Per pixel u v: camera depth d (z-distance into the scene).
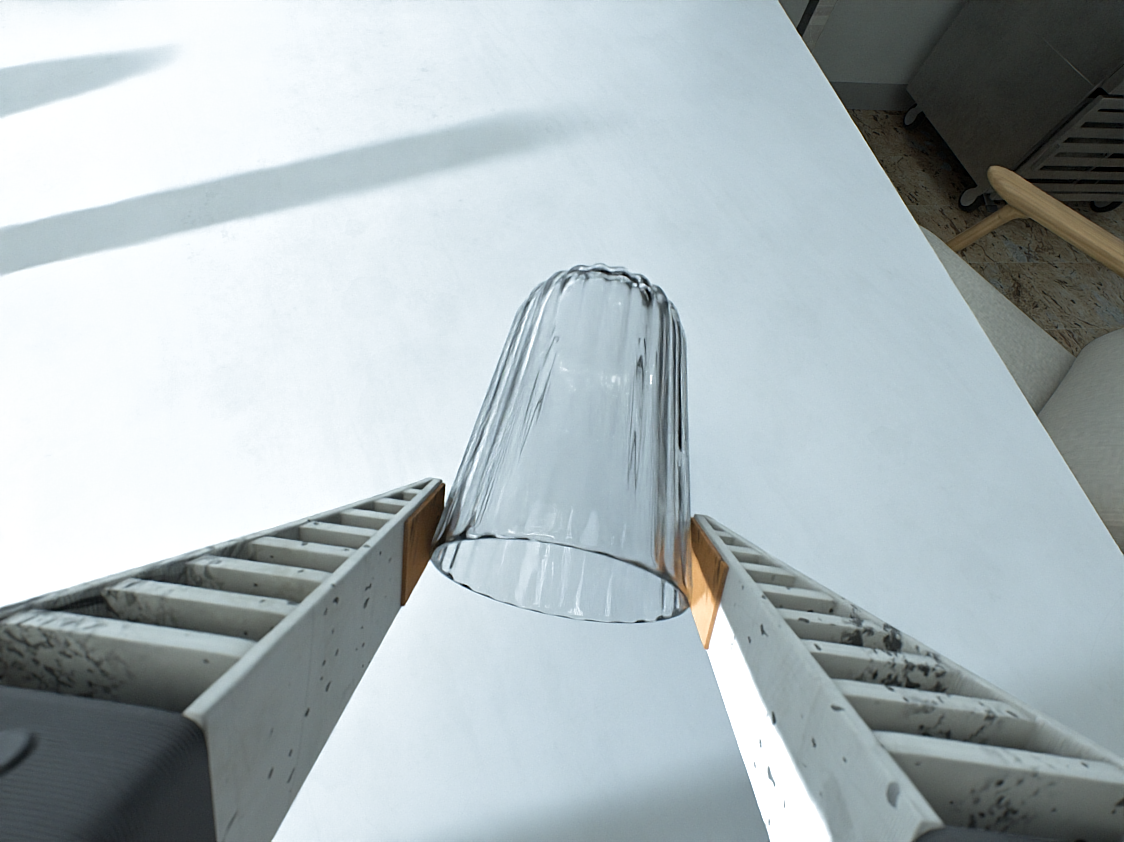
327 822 0.194
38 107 0.393
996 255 1.592
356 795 0.199
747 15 0.567
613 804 0.203
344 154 0.393
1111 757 0.050
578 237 0.366
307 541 0.081
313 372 0.293
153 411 0.273
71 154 0.369
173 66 0.434
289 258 0.335
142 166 0.368
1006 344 0.842
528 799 0.202
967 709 0.055
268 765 0.052
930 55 1.723
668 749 0.214
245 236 0.342
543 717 0.216
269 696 0.050
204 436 0.268
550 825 0.199
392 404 0.286
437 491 0.108
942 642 0.245
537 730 0.214
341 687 0.070
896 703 0.055
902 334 0.343
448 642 0.228
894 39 1.741
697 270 0.359
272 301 0.316
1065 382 0.768
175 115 0.401
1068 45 1.301
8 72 0.412
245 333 0.303
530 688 0.222
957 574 0.262
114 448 0.261
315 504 0.255
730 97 0.478
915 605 0.252
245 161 0.380
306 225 0.351
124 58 0.434
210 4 0.490
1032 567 0.267
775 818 0.061
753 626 0.075
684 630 0.238
